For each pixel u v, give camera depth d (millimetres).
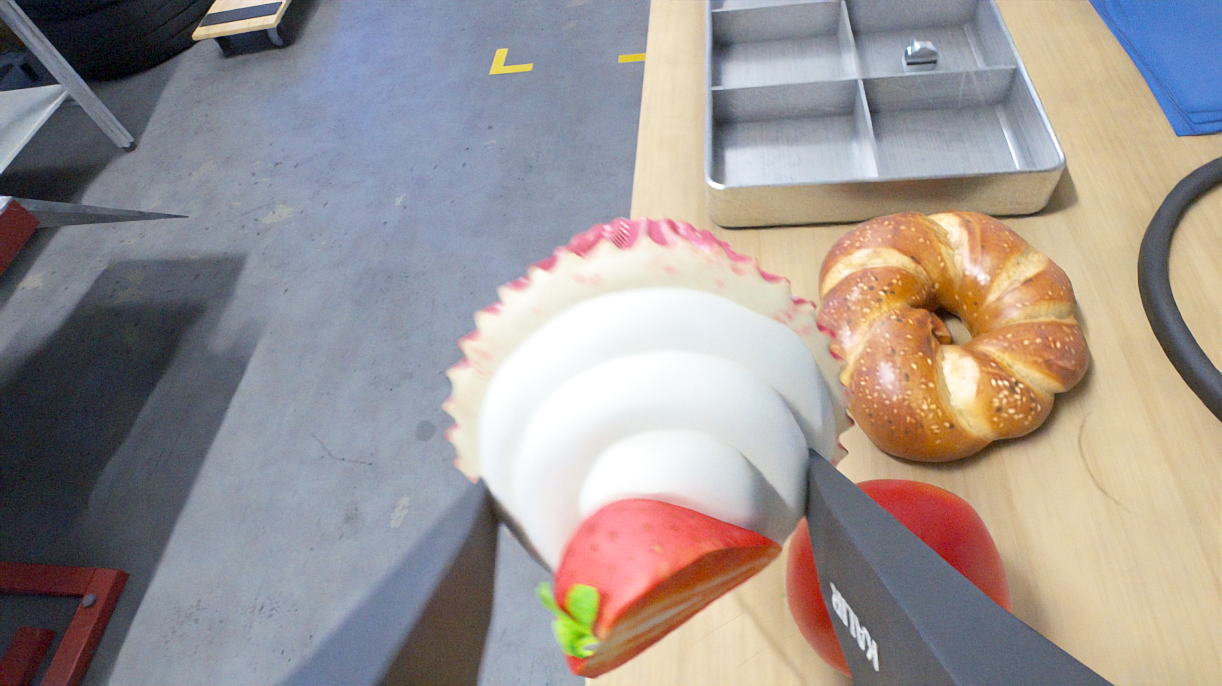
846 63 391
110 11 2231
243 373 1504
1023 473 252
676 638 238
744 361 101
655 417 94
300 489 1311
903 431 246
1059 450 255
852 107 371
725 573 92
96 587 1216
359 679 73
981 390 243
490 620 104
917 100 364
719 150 373
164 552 1275
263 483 1331
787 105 374
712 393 94
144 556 1276
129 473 1393
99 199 1980
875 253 282
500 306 115
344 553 1221
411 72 2115
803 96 368
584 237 139
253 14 2240
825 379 109
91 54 2304
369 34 2296
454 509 102
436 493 1263
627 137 1774
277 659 1128
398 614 82
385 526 1240
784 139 372
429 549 93
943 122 361
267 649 1140
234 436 1408
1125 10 385
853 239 290
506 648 1086
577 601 80
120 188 1996
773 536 105
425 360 1448
